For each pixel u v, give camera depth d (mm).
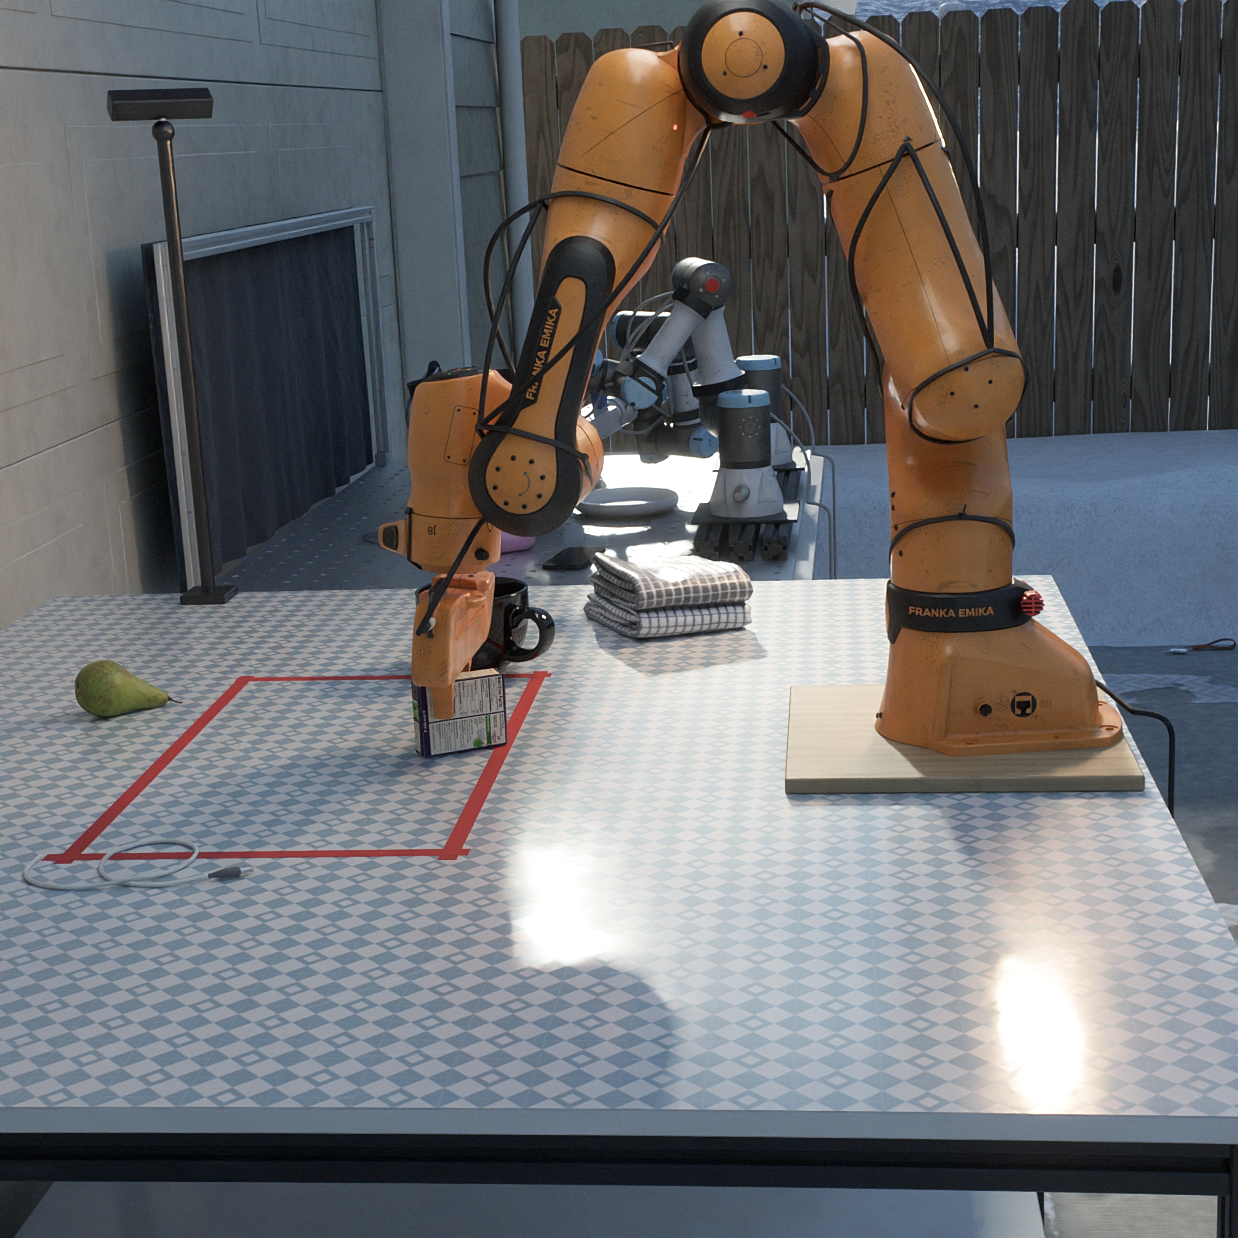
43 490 2915
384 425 4512
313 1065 1302
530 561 3432
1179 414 7947
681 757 1899
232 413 3529
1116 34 7635
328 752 1966
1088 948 1427
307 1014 1379
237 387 3599
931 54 7720
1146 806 1709
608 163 1748
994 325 1723
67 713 2146
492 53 5939
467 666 1975
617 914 1527
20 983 1454
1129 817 1685
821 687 2057
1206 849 4139
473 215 5538
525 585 2230
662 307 3483
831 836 1672
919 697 1844
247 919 1552
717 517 3492
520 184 5995
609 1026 1338
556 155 7953
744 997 1372
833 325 8003
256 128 4015
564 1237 2363
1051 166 7770
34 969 1478
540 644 2177
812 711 1975
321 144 4525
